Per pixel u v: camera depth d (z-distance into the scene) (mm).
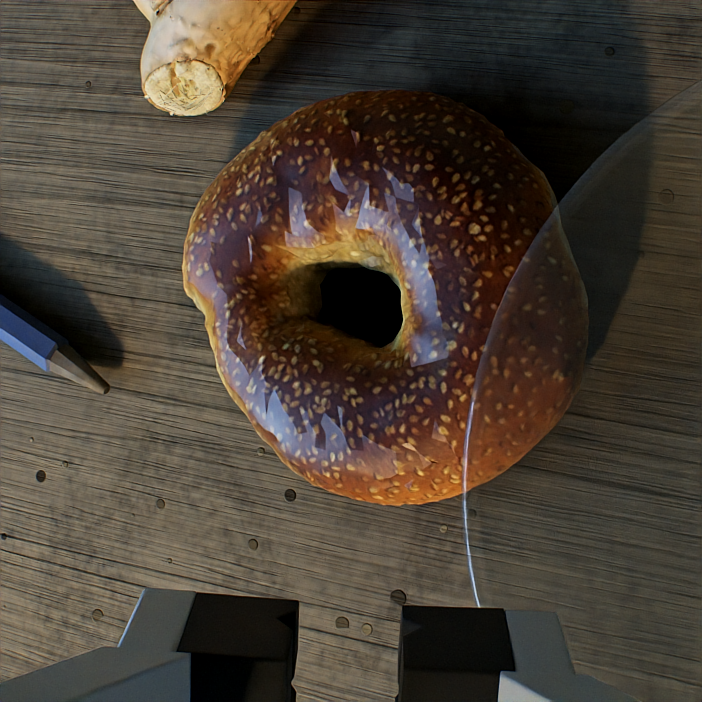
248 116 382
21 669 396
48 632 393
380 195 336
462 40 360
